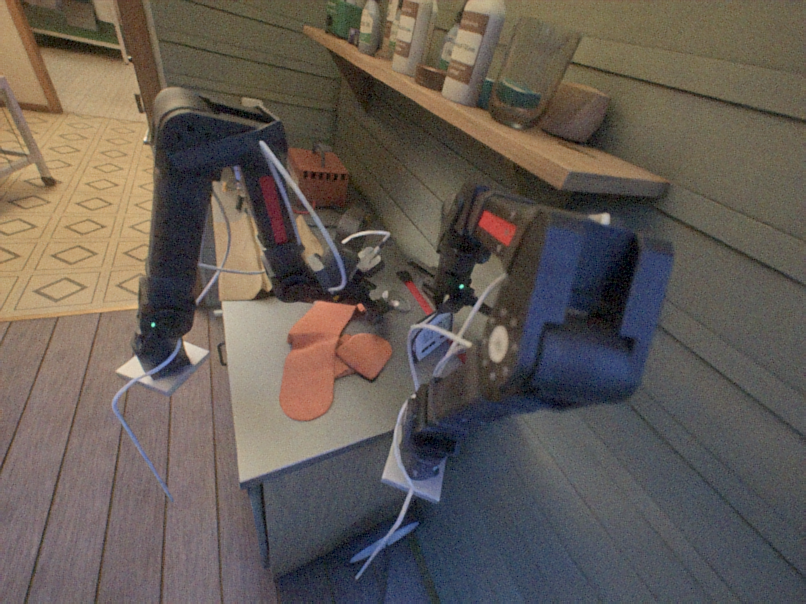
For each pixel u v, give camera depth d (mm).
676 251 390
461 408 300
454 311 540
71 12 4650
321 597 982
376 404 568
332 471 578
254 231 847
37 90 2856
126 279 1724
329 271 553
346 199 1171
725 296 356
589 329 200
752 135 326
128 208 2190
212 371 1447
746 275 340
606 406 488
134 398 1281
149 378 490
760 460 348
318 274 537
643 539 464
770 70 309
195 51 1055
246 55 1111
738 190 338
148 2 949
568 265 184
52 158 2421
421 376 640
